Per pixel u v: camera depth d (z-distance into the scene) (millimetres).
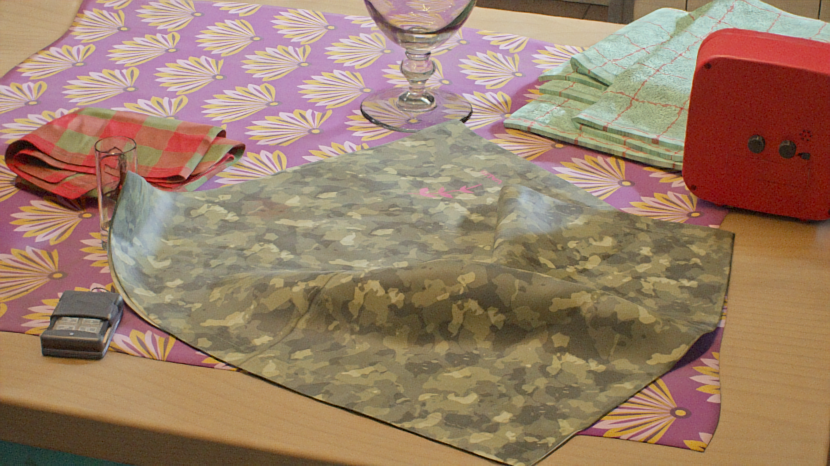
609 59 1406
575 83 1395
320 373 1035
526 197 1216
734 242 1197
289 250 1166
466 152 1303
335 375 1033
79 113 1295
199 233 1183
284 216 1207
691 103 1203
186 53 1460
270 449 976
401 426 992
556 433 988
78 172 1236
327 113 1362
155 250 1158
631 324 1060
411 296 1066
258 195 1234
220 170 1266
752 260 1175
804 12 3332
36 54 1451
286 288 1083
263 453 978
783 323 1104
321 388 1023
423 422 995
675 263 1163
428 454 972
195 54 1459
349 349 1059
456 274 1070
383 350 1060
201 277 1131
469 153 1301
